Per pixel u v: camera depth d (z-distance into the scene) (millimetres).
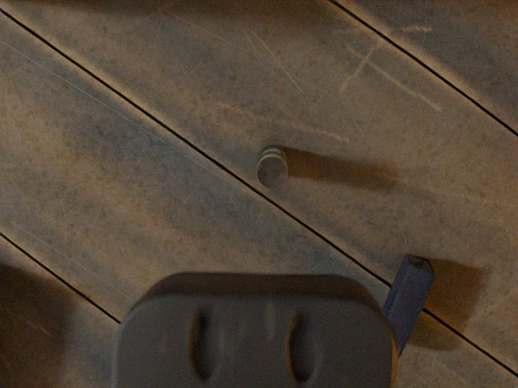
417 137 404
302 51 418
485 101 395
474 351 395
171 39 434
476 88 396
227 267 428
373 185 409
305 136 418
